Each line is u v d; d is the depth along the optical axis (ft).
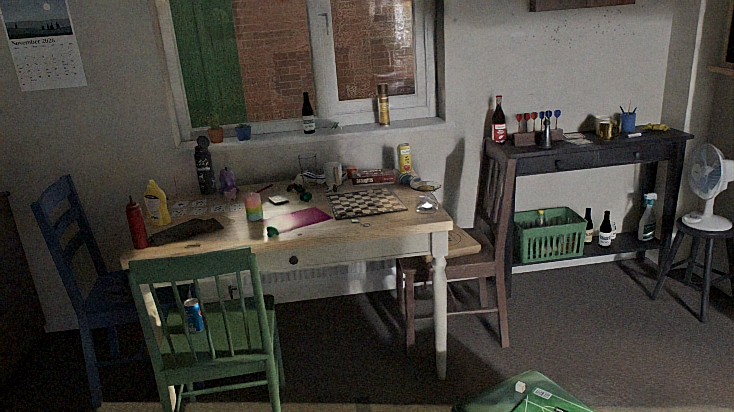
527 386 6.012
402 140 9.719
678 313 9.171
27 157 9.022
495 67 9.491
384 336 9.164
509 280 9.884
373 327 9.438
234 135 9.813
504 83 9.605
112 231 9.614
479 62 9.427
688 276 9.847
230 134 9.798
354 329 9.423
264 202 8.243
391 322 9.543
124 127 9.055
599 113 10.011
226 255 5.732
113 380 8.580
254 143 9.266
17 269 9.148
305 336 9.332
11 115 8.777
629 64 9.772
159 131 9.146
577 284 10.289
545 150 9.040
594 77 9.772
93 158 9.159
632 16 9.491
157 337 7.183
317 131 9.705
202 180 8.693
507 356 8.429
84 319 7.544
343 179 8.989
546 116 9.421
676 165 9.500
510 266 9.785
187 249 6.813
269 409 7.706
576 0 9.039
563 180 10.370
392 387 7.952
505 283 9.896
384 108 9.572
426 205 7.442
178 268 5.670
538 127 9.954
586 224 9.701
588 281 10.363
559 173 10.311
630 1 9.155
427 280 8.194
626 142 9.152
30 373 8.911
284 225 7.318
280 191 8.676
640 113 10.111
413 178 8.356
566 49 9.540
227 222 7.579
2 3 8.235
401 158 8.876
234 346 6.557
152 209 7.585
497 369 8.159
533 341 8.737
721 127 9.365
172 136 9.200
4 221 8.920
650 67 9.839
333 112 9.969
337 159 9.686
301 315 9.971
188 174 9.446
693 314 9.112
